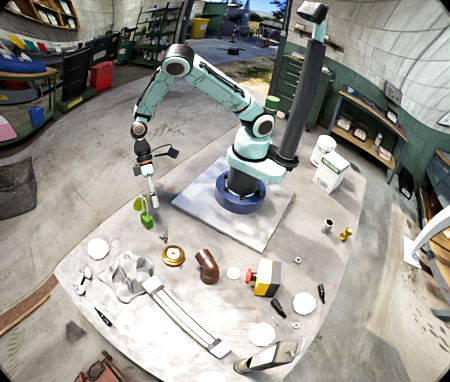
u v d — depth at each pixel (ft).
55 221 5.212
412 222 7.339
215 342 1.603
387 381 3.250
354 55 7.948
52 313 3.278
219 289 2.077
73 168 6.772
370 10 6.220
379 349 3.612
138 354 1.439
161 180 2.951
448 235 5.974
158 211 2.606
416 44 6.068
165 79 1.699
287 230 2.675
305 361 3.623
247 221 2.628
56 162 6.840
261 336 1.735
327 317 4.554
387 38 6.361
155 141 8.308
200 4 23.514
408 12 5.864
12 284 3.481
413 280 5.135
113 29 15.221
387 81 7.452
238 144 2.351
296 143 2.259
